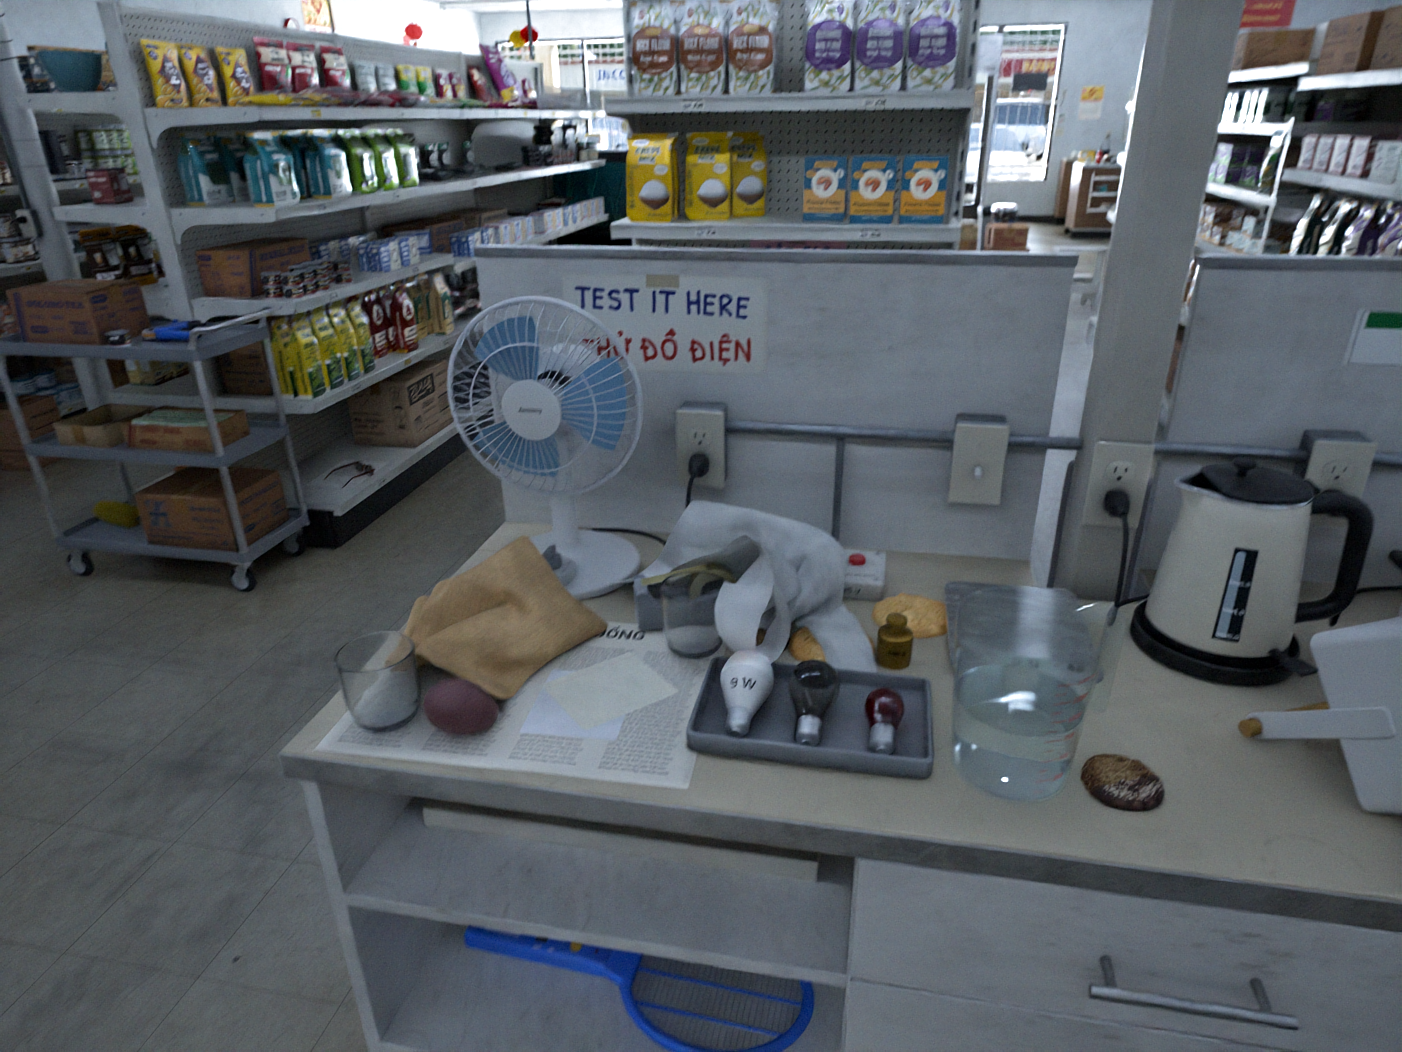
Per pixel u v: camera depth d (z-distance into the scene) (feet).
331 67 12.294
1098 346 3.815
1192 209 3.331
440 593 3.688
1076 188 38.002
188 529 10.138
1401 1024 2.621
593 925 3.281
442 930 4.305
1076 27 40.822
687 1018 3.870
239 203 10.373
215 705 8.338
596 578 4.077
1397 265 3.518
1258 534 3.194
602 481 3.934
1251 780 2.885
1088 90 41.726
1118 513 3.684
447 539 11.583
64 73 9.725
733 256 4.015
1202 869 2.549
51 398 14.317
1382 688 2.625
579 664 3.548
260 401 10.720
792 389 4.222
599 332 4.292
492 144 17.805
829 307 4.032
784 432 4.213
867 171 7.348
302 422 12.584
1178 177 3.298
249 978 5.668
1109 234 38.131
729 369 4.239
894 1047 3.088
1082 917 2.694
